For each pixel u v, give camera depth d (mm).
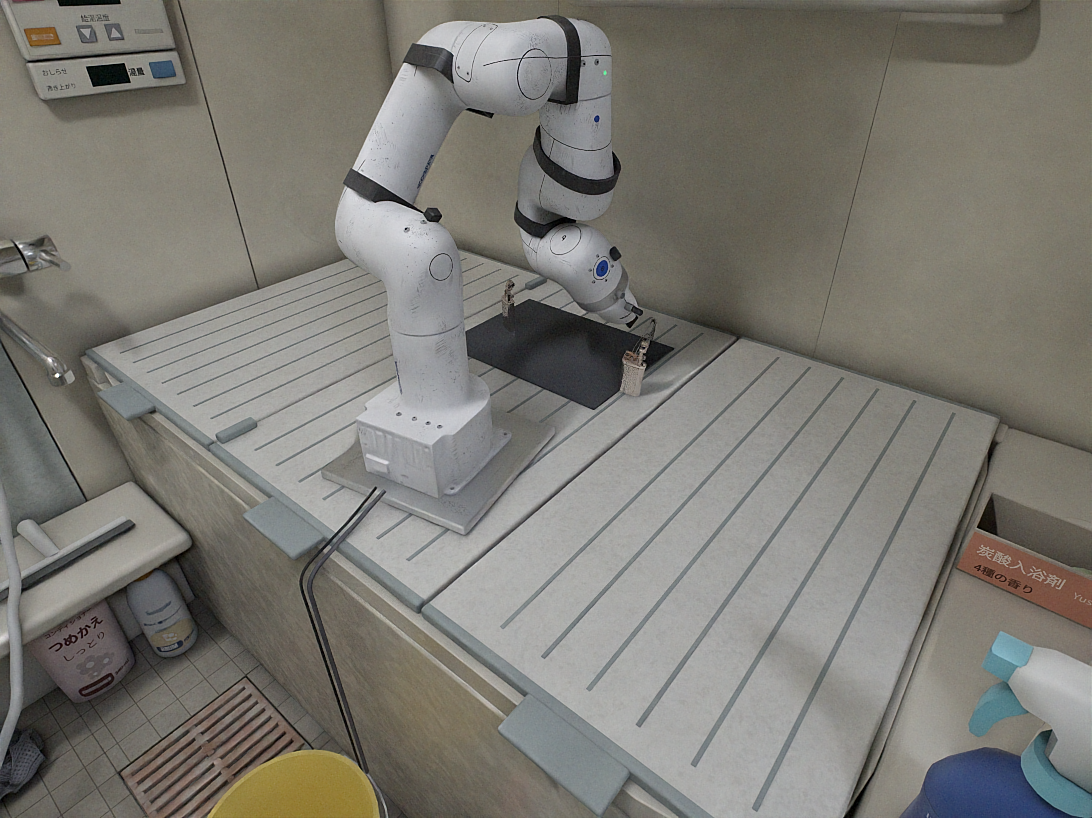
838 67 800
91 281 1013
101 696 1134
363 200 670
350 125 1266
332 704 951
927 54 738
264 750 1138
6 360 962
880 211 840
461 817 776
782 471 754
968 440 800
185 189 1073
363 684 795
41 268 891
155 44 955
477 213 1318
